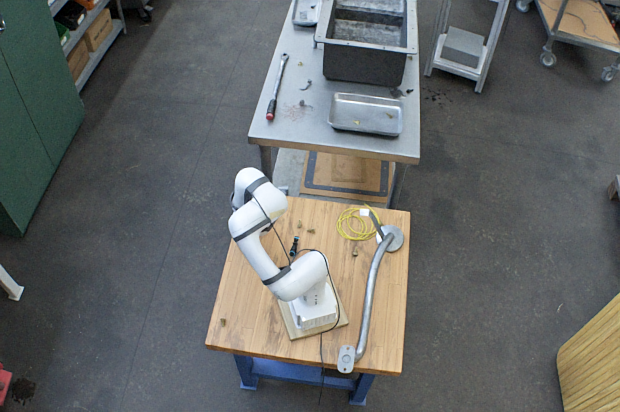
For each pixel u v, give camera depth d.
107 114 2.968
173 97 3.054
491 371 2.101
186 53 3.320
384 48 1.776
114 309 2.229
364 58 1.838
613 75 3.329
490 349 2.162
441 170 2.760
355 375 2.093
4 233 2.427
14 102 2.154
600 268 2.411
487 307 2.284
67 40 2.758
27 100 2.264
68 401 1.957
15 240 2.421
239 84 3.128
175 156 2.771
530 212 2.612
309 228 1.770
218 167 2.730
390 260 1.704
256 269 1.315
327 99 1.889
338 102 1.862
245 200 1.347
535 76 3.314
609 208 2.647
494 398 2.027
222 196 2.618
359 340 1.502
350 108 1.845
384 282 1.656
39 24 2.216
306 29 2.159
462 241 2.495
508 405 2.006
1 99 2.043
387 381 2.079
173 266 2.373
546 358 2.130
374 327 1.563
